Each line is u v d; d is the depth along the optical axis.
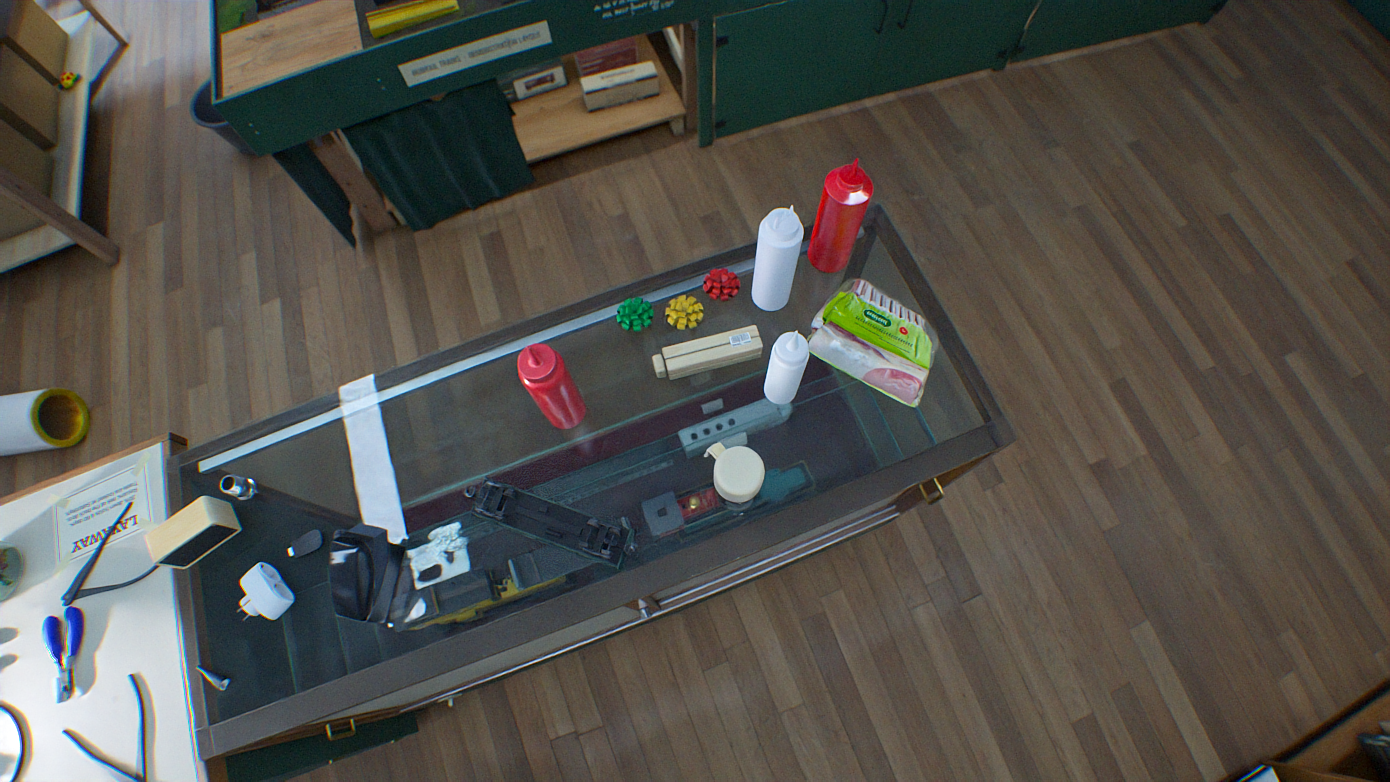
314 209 2.334
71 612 0.920
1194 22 2.744
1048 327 2.179
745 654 1.801
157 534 0.885
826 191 0.950
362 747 1.331
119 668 0.908
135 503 1.002
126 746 0.868
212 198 2.360
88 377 2.081
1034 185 2.402
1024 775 1.683
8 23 2.157
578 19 1.704
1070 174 2.429
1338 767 1.587
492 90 1.839
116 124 2.517
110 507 0.999
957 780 1.681
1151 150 2.492
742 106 2.281
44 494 1.005
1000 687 1.768
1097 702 1.750
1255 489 1.978
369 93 1.645
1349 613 1.833
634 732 1.724
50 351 2.117
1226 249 2.322
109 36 2.732
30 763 0.853
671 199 2.344
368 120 1.763
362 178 2.027
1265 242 2.340
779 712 1.747
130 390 2.064
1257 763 1.682
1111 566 1.890
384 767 1.674
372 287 2.209
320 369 2.095
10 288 2.216
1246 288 2.259
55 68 2.357
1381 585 1.863
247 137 1.597
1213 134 2.540
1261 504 1.960
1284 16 2.864
